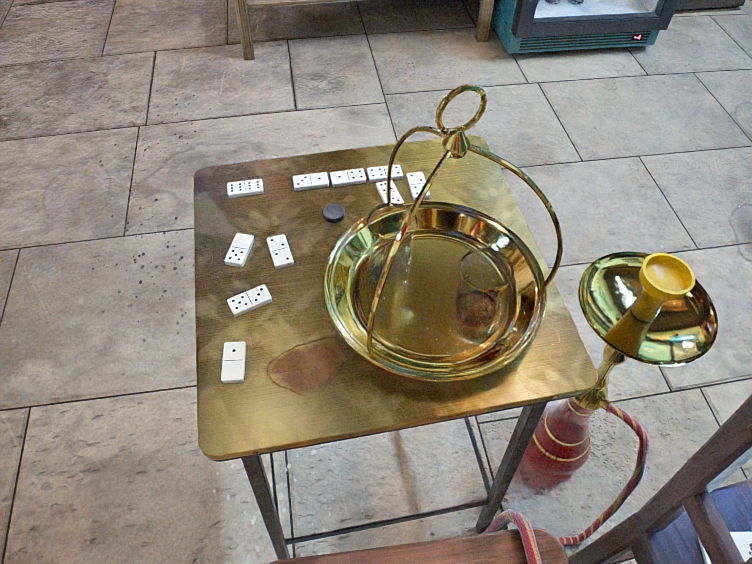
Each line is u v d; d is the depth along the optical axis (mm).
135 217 1669
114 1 2441
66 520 1157
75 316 1459
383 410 608
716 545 558
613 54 2226
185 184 1753
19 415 1294
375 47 2223
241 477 1220
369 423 599
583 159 1850
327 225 764
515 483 1219
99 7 2405
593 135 1920
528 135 1914
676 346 807
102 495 1190
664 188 1772
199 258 728
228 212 777
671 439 1280
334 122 1940
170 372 1368
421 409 609
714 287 1541
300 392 619
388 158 846
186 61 2155
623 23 2083
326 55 2185
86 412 1302
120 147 1854
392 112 1977
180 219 1666
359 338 639
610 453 1260
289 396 616
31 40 2248
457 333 663
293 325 670
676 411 1322
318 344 655
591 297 857
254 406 608
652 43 2211
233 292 697
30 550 1120
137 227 1645
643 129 1946
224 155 1834
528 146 1880
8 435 1264
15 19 2350
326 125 1930
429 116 1967
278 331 665
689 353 795
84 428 1279
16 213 1674
